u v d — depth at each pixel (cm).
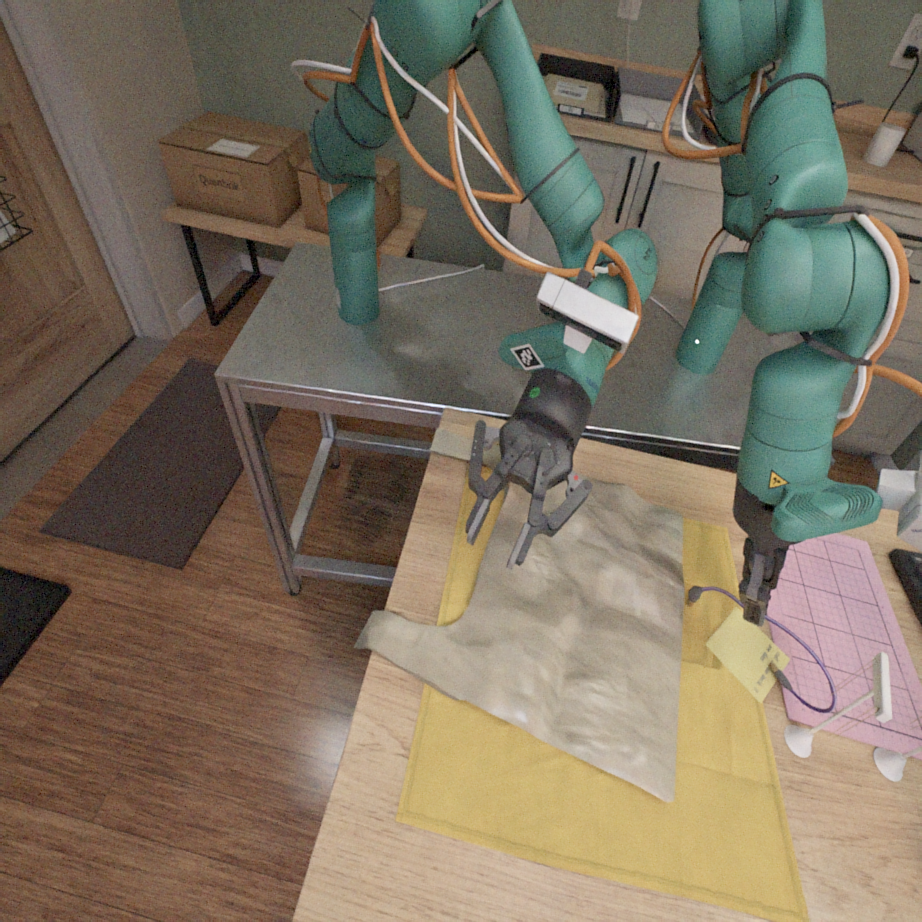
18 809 103.7
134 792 107.6
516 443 48.2
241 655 127.8
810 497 41.9
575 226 54.0
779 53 50.7
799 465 42.4
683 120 57.0
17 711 114.8
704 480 76.4
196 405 180.1
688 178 145.0
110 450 163.3
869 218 34.7
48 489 152.8
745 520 48.0
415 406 90.5
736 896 44.3
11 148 145.2
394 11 46.8
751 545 48.5
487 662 53.8
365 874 42.7
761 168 41.9
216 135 176.9
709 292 95.3
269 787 110.6
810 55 42.6
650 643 57.4
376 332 102.0
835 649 60.3
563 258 57.6
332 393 90.0
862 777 51.7
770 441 43.0
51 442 163.5
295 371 91.9
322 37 175.4
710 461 94.2
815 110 40.4
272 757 114.3
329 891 41.8
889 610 64.6
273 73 185.7
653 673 55.2
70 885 97.2
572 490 47.5
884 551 71.2
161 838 103.2
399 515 160.2
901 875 46.6
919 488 39.2
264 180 170.5
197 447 167.9
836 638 61.3
